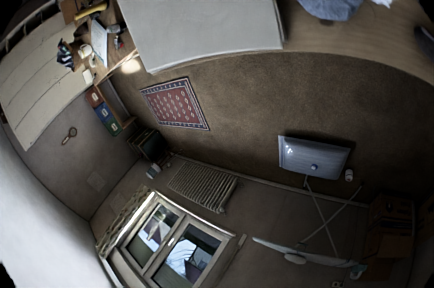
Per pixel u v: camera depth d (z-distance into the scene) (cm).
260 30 24.5
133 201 217.2
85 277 85.7
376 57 15.3
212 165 259.7
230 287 120.8
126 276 143.3
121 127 265.1
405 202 70.5
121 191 280.6
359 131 89.0
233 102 143.9
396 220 67.8
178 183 236.4
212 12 25.5
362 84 66.7
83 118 218.1
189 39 33.5
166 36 35.5
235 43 29.3
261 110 133.5
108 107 232.7
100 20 46.7
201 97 160.8
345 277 82.3
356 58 58.7
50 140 161.3
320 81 86.0
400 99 49.0
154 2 27.3
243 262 139.5
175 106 195.8
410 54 7.8
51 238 83.1
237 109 147.7
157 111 230.3
